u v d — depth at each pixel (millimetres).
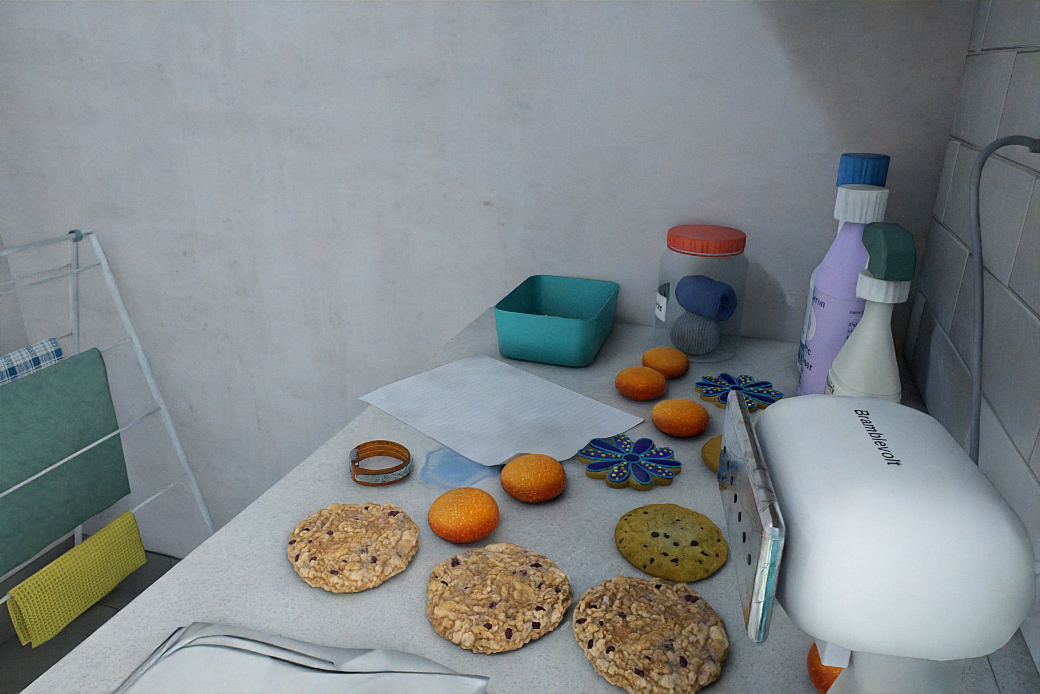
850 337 664
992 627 209
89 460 1413
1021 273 626
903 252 593
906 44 929
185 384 1571
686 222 1098
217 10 1236
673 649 499
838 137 991
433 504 643
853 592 212
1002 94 744
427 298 1295
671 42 1019
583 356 990
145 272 1497
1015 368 611
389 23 1144
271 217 1346
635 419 853
